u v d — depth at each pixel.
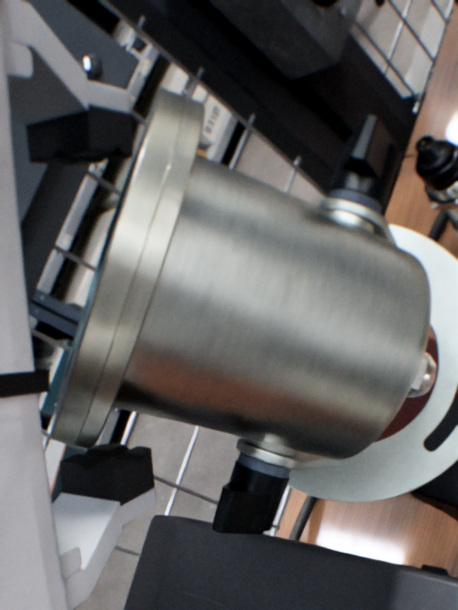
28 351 0.112
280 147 0.454
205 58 0.377
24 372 0.110
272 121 0.425
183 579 0.303
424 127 0.450
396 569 0.243
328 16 0.361
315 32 0.358
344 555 0.258
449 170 0.332
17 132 0.286
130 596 0.337
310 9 0.351
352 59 0.451
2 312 0.104
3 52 0.091
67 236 1.901
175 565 0.308
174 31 0.359
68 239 1.906
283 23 0.353
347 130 0.455
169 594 0.306
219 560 0.293
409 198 0.444
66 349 0.377
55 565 0.130
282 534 0.453
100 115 0.124
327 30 0.363
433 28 1.018
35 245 0.332
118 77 0.334
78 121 0.123
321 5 0.351
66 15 0.305
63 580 0.134
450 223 0.384
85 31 0.314
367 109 0.457
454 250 0.408
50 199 0.330
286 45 0.371
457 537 0.364
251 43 0.391
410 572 0.240
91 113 0.122
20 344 0.110
